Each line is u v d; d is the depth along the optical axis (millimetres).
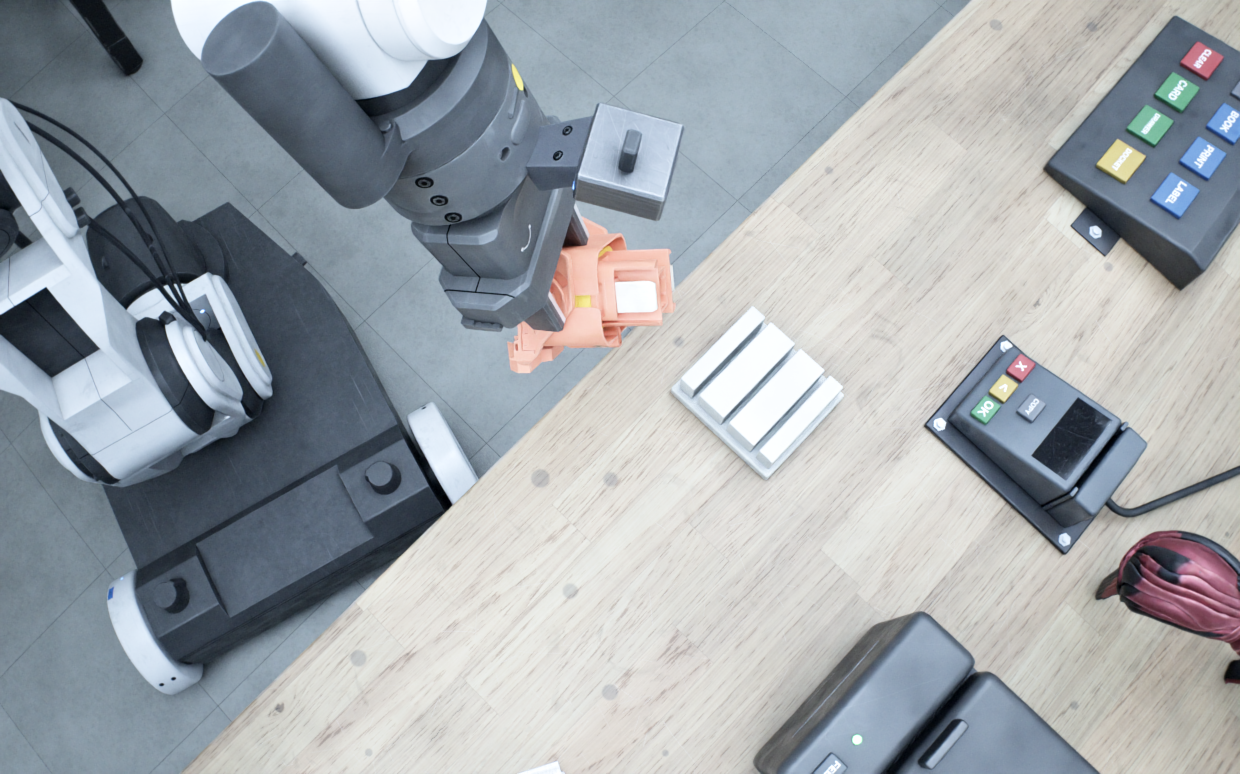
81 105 1923
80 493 1698
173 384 1062
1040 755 607
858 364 823
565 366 1766
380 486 1454
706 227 1840
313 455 1547
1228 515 785
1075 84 901
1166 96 866
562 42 1953
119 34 1833
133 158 1886
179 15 404
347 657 756
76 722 1584
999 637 760
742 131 1897
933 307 837
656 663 756
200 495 1528
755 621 765
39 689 1598
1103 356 825
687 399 802
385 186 433
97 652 1619
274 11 362
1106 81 903
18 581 1651
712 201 1855
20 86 1940
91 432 1027
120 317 1040
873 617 765
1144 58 894
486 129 456
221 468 1540
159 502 1524
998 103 894
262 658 1621
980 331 831
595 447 803
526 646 759
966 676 634
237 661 1619
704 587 772
